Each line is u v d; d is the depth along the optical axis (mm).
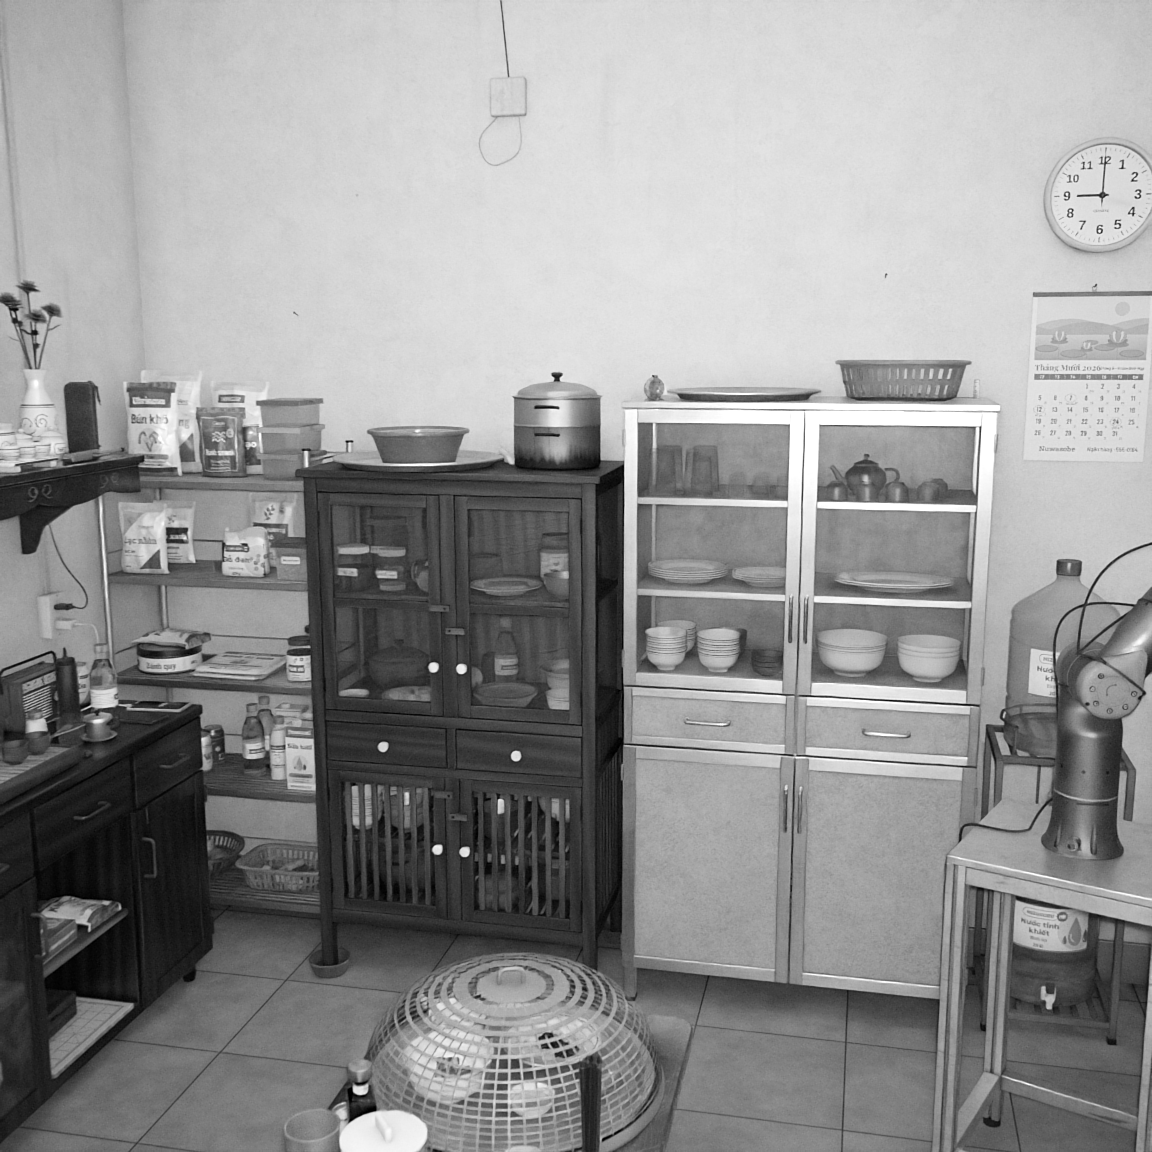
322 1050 3436
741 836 3510
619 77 3660
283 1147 3026
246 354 4049
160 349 4108
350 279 3933
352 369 3983
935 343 3604
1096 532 3600
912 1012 3626
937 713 3338
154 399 3854
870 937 3482
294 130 3889
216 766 4142
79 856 3437
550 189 3757
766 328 3695
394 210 3867
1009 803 2960
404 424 3978
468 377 3908
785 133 3591
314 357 4002
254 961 3928
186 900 3675
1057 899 2555
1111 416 3537
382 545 3589
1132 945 3772
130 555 3891
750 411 3299
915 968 3471
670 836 3554
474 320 3873
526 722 3575
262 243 3973
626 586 3450
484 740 3609
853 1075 3317
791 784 3448
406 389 3957
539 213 3776
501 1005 2701
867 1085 3273
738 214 3656
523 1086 2213
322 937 3829
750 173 3630
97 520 3903
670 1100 2401
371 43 3794
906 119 3519
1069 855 2652
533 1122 2328
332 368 3996
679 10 3595
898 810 3405
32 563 3608
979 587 3254
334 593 3643
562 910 3656
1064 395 3553
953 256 3554
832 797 3437
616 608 3868
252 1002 3685
